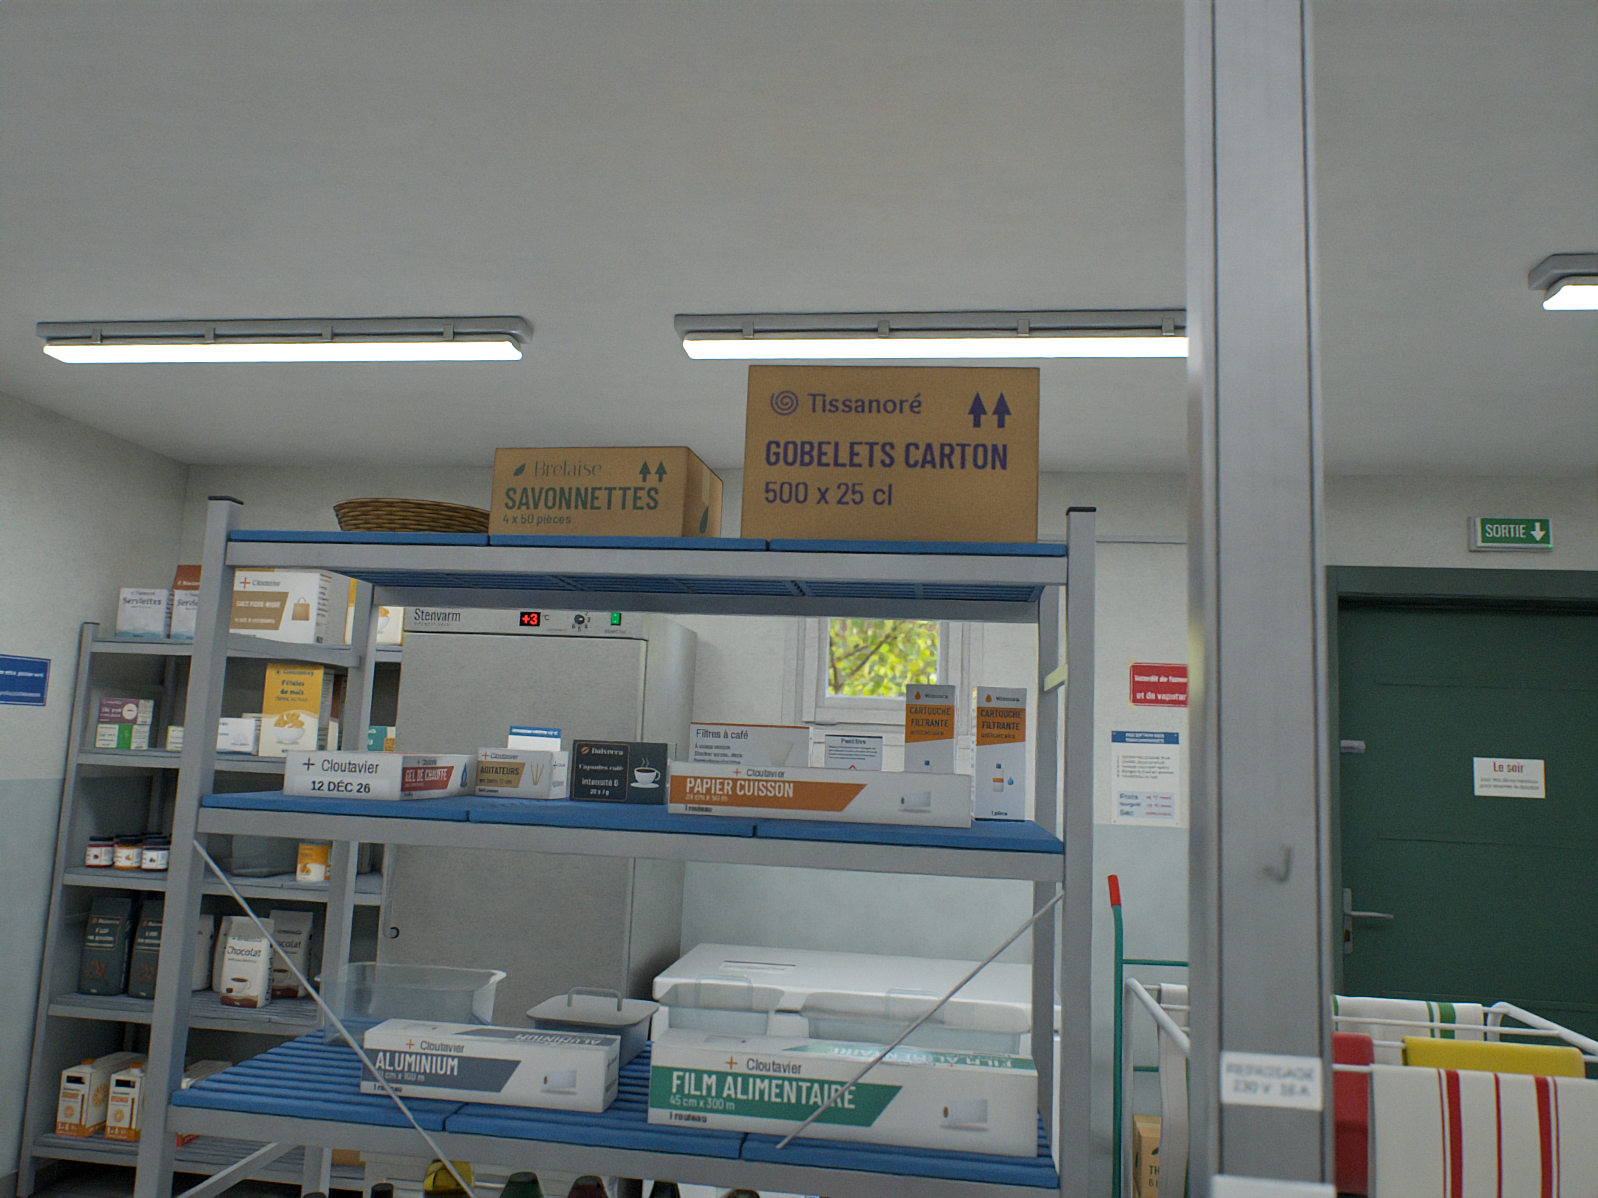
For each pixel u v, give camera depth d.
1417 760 3.645
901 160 1.830
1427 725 3.655
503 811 1.440
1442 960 3.557
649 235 2.140
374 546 1.513
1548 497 3.547
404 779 1.565
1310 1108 0.809
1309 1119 0.809
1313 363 0.879
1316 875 0.830
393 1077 1.480
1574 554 3.515
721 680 3.820
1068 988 1.318
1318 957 0.822
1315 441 0.871
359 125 1.793
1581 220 1.924
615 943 2.995
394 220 2.122
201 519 4.158
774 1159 1.338
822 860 1.380
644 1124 1.408
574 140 1.812
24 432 3.434
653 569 1.458
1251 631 0.859
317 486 4.114
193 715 1.510
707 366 2.867
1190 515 0.924
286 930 3.708
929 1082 1.375
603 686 3.093
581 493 1.639
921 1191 1.315
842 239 2.123
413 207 2.066
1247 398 0.883
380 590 1.946
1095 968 3.540
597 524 1.628
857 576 1.421
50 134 1.857
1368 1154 1.227
